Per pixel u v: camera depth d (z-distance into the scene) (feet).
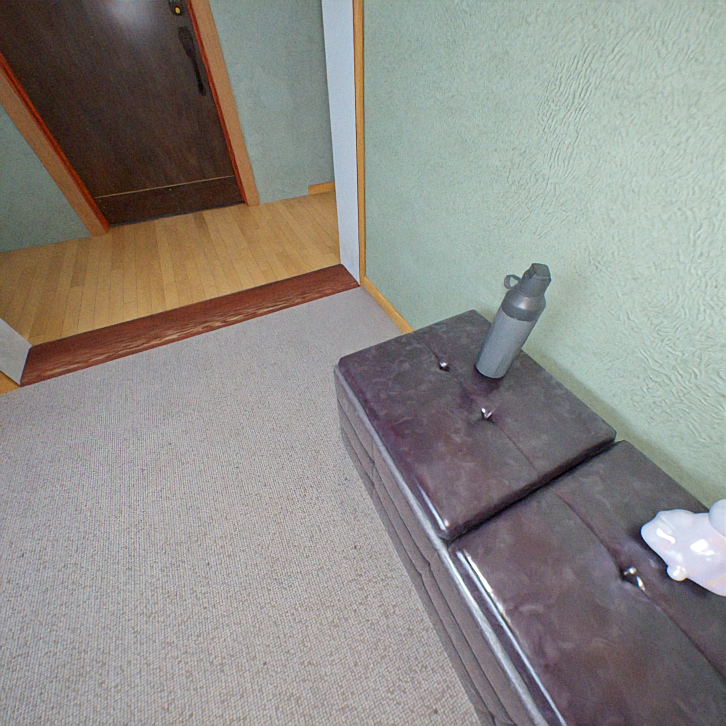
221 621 2.592
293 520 3.082
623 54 1.603
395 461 2.017
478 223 2.802
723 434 1.757
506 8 2.020
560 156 2.016
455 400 2.210
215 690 2.339
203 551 2.921
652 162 1.637
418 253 3.807
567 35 1.782
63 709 2.298
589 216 1.980
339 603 2.656
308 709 2.270
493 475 1.866
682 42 1.422
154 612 2.639
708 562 1.405
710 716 1.245
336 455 3.518
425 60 2.735
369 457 2.575
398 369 2.404
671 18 1.429
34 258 6.351
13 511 3.184
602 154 1.813
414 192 3.480
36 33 5.203
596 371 2.284
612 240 1.915
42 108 5.718
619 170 1.769
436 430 2.057
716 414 1.753
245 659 2.443
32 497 3.270
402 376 2.358
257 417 3.856
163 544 2.965
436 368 2.423
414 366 2.422
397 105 3.250
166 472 3.418
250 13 5.835
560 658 1.352
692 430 1.879
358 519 3.080
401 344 2.592
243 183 7.488
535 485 1.894
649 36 1.505
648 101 1.577
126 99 6.073
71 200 6.388
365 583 2.744
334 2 3.463
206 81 6.379
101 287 5.684
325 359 4.473
